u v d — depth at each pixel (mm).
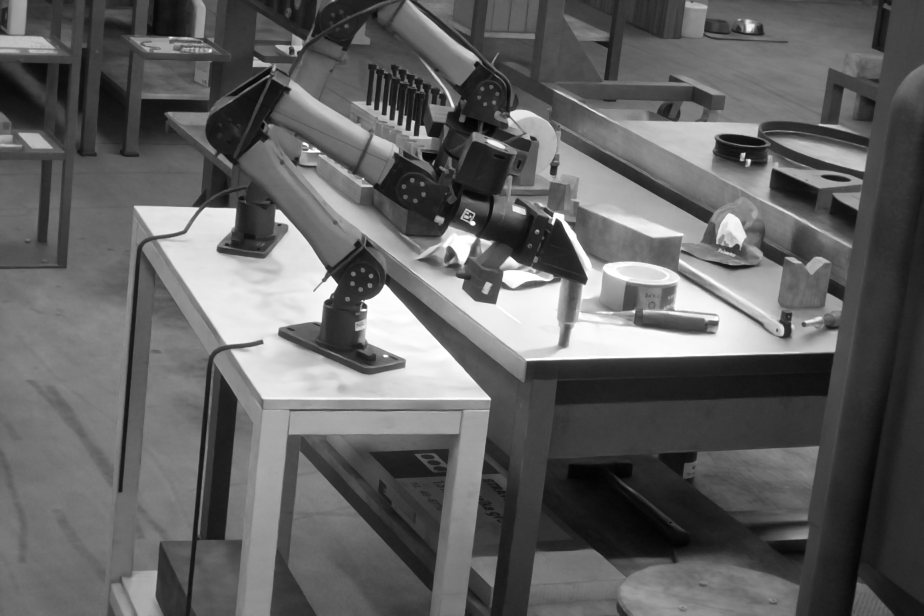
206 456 5137
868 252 2473
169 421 5321
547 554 3629
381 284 3146
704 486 4554
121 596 3898
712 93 8785
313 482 5060
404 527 3758
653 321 3458
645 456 4204
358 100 8875
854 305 2602
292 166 3132
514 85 8807
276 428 2999
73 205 6992
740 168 4509
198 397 5496
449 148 3642
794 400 3537
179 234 3636
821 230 3855
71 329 5873
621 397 3414
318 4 5705
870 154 2570
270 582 3062
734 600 3212
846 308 2616
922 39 2480
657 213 4134
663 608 3159
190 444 5196
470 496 3113
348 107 8736
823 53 11061
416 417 3057
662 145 4344
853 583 2566
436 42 3579
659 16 10977
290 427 3007
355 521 4876
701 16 11043
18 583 4398
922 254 2484
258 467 3008
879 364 2489
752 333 3492
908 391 2510
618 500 3980
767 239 4001
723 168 4493
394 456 3963
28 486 4858
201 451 3189
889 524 2545
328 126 3088
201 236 3670
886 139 2442
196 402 5462
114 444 5144
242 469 5087
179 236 3656
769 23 11735
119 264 6460
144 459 5078
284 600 3680
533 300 3529
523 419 3326
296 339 3206
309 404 3003
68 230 6340
